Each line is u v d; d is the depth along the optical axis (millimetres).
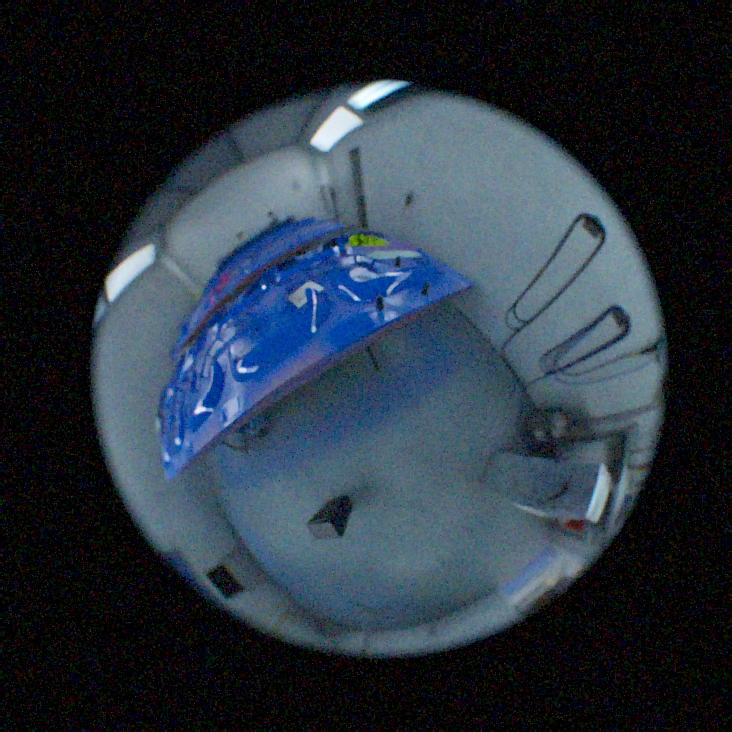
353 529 645
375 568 455
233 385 309
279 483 781
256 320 365
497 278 748
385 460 862
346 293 393
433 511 678
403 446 892
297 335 329
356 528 649
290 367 317
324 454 889
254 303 457
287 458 871
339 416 993
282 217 1426
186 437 228
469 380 1036
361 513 706
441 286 402
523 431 814
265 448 895
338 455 885
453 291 393
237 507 606
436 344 1174
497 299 860
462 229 696
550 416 587
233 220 867
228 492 661
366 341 378
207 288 933
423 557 487
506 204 285
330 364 372
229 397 294
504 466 612
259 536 499
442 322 1264
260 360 306
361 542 591
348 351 368
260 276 521
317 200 1531
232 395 297
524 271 519
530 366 828
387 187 798
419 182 560
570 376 467
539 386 786
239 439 913
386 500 744
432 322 1267
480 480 721
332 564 462
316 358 322
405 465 840
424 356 1137
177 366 362
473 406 955
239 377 300
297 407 1029
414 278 385
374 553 538
